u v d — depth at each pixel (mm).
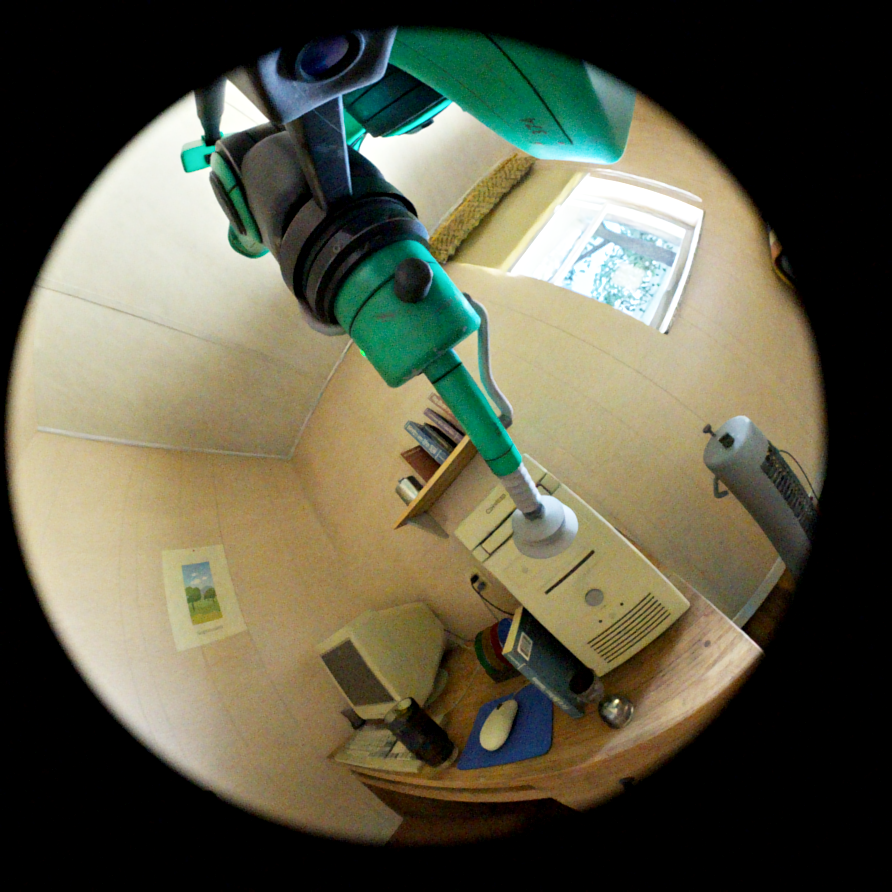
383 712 345
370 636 449
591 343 594
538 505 104
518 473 98
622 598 177
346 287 63
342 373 1322
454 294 67
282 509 1139
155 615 313
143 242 291
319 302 70
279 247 59
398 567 888
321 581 920
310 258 56
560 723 128
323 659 499
